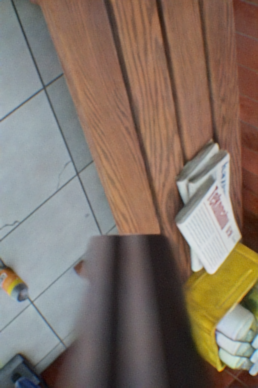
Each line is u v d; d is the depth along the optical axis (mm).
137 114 739
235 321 1077
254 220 1269
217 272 1141
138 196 838
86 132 694
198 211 885
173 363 51
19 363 1509
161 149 821
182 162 889
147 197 860
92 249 85
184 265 1104
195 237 929
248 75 926
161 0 652
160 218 939
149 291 69
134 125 768
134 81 692
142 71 694
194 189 886
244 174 1166
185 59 751
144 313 62
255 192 1181
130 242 88
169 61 738
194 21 721
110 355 53
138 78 695
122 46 644
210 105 885
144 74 700
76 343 55
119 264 79
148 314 62
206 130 896
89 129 680
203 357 54
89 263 79
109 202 817
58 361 1716
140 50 669
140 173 811
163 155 834
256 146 1059
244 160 1128
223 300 1092
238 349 1166
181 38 719
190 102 817
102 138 702
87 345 55
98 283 72
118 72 660
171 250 86
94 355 53
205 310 1092
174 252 87
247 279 1113
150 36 670
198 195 883
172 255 84
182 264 1093
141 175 815
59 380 1668
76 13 559
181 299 67
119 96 685
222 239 1028
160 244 87
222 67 836
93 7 572
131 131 742
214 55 802
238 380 1555
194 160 902
